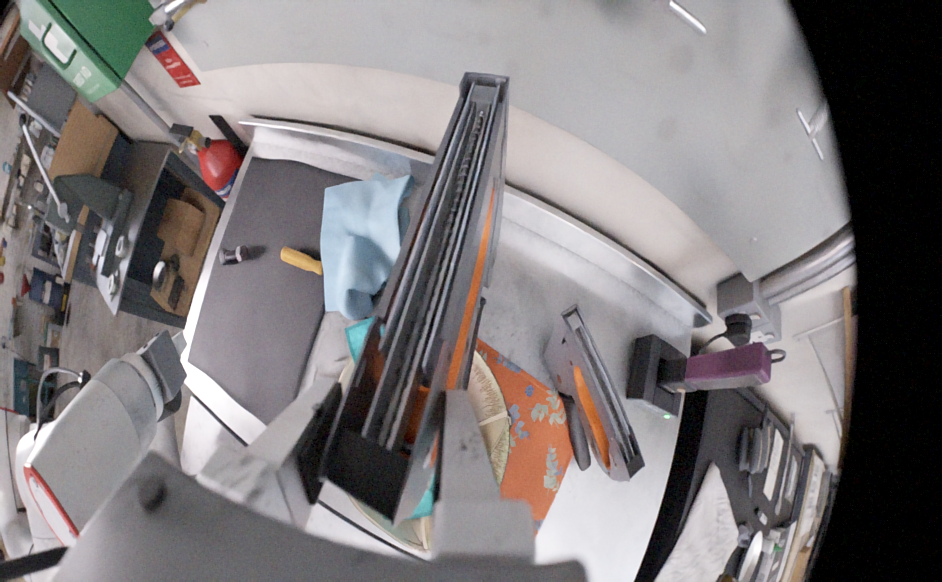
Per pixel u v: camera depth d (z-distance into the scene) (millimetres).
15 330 1210
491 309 407
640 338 344
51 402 102
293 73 353
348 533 526
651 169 187
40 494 54
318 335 441
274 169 504
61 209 439
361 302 419
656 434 329
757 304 156
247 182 512
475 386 360
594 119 192
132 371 177
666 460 317
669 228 257
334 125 444
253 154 527
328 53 262
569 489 347
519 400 380
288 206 485
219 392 455
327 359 433
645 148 176
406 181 425
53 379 1986
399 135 407
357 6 199
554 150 291
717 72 72
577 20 131
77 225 559
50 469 65
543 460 360
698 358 219
